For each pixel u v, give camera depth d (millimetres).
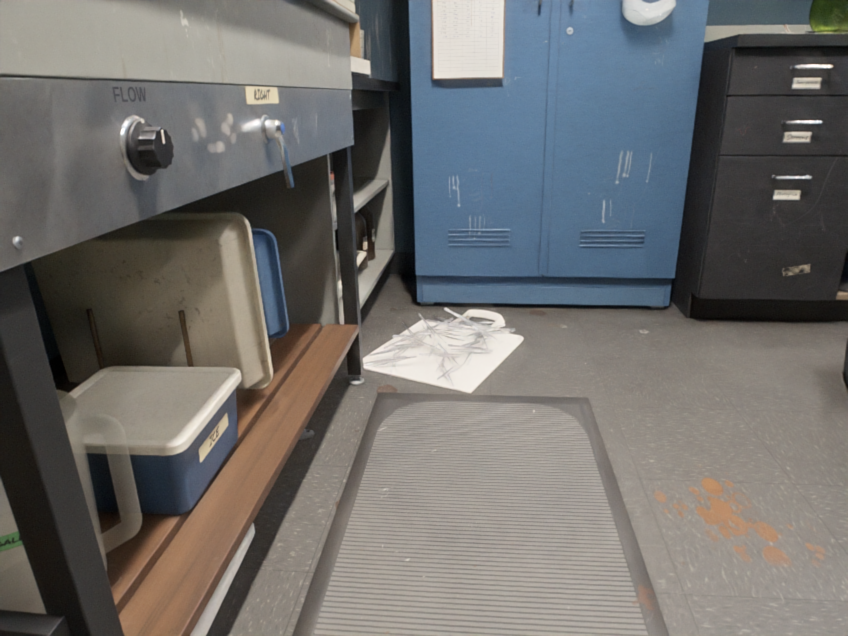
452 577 962
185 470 828
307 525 1093
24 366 427
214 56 696
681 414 1444
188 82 639
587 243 2056
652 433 1366
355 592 936
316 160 1492
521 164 1985
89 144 481
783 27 2139
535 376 1658
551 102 1903
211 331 1071
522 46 1857
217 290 1034
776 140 1750
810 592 916
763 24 2159
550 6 1809
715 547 1016
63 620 496
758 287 1910
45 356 449
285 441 1032
